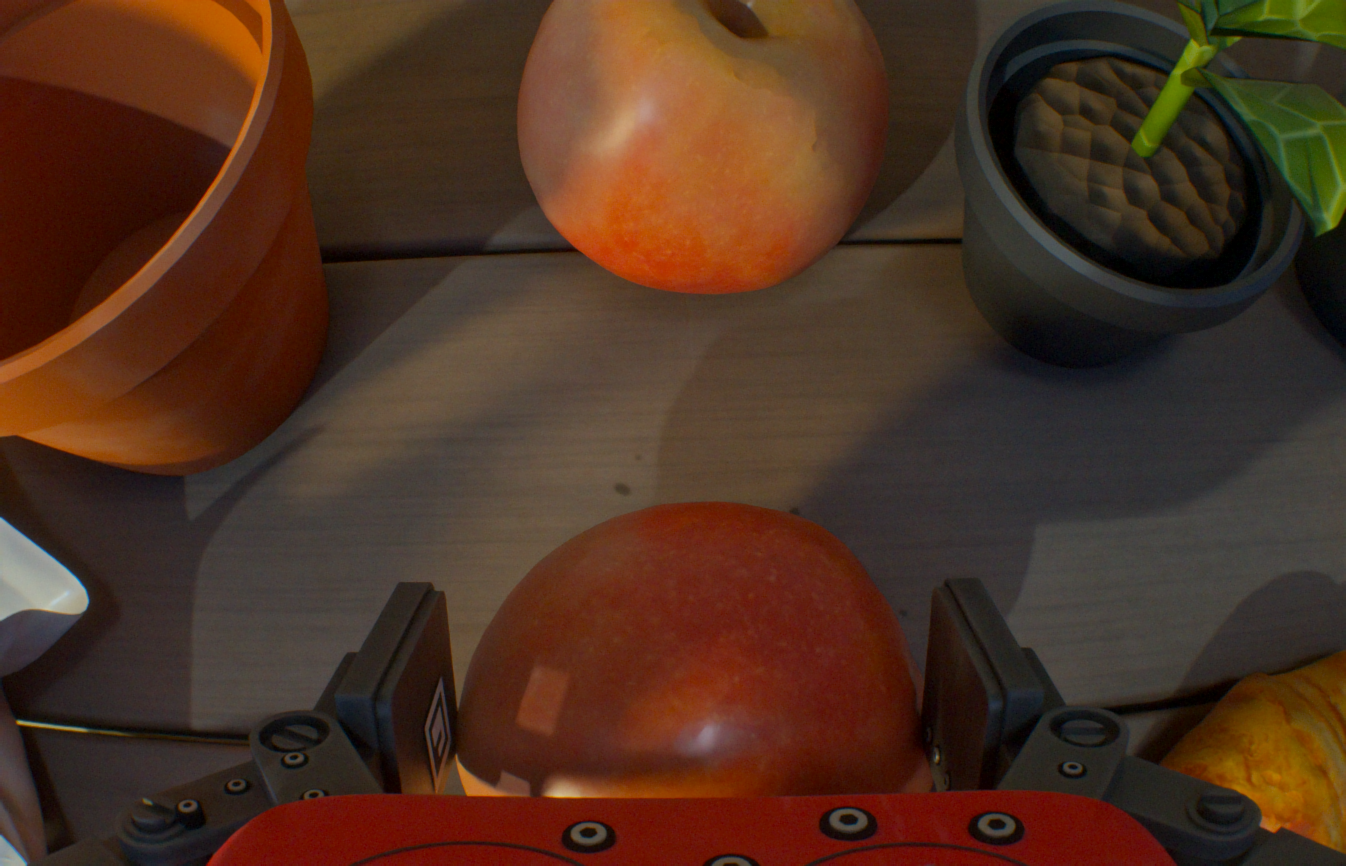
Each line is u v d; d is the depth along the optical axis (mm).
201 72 226
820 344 259
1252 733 192
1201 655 231
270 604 238
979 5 298
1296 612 234
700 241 215
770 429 252
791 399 255
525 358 259
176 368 187
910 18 296
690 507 183
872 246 269
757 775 152
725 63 197
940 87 287
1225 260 227
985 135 209
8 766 204
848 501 246
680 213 210
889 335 260
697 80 196
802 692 157
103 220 258
